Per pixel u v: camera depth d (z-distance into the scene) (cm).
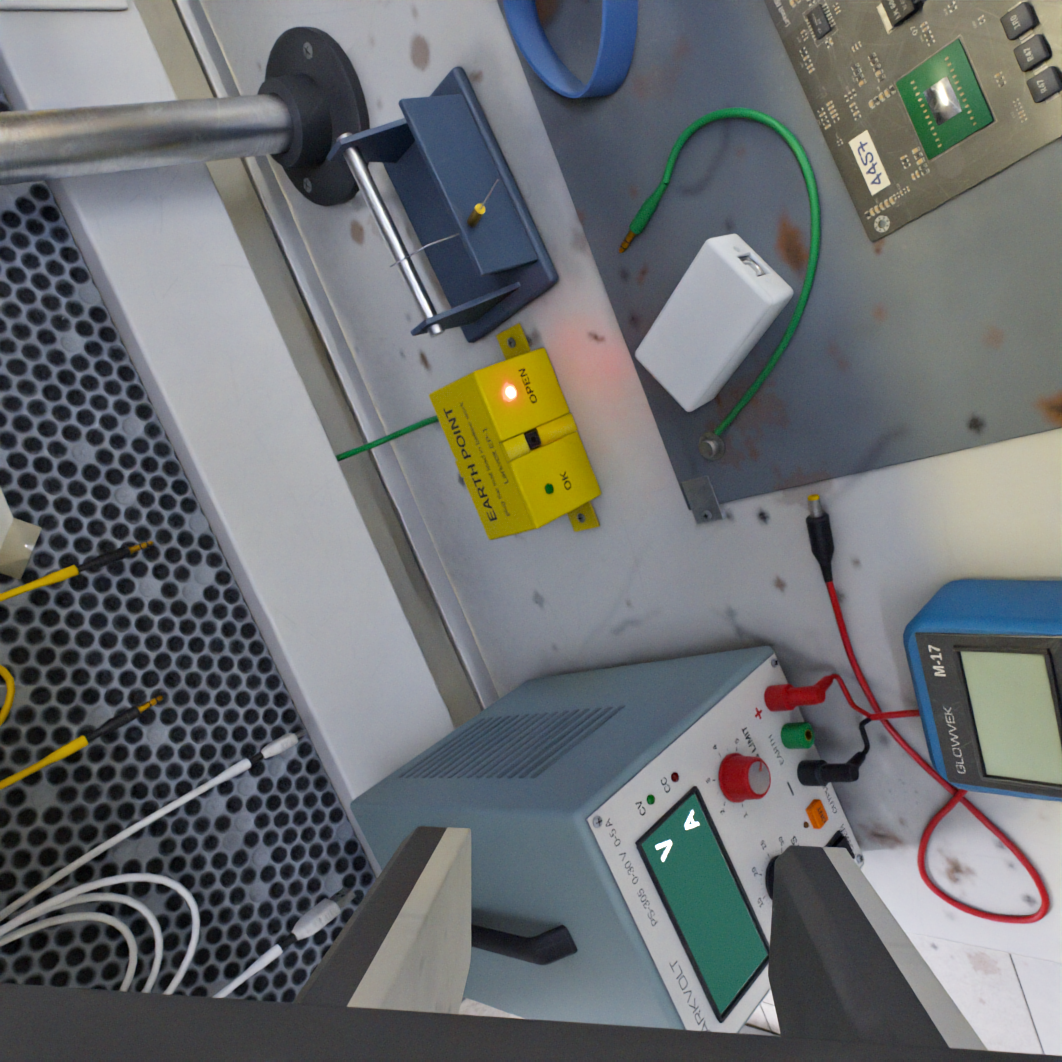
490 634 65.1
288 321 63.4
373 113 52.0
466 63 45.8
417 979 8.8
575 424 50.6
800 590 44.5
